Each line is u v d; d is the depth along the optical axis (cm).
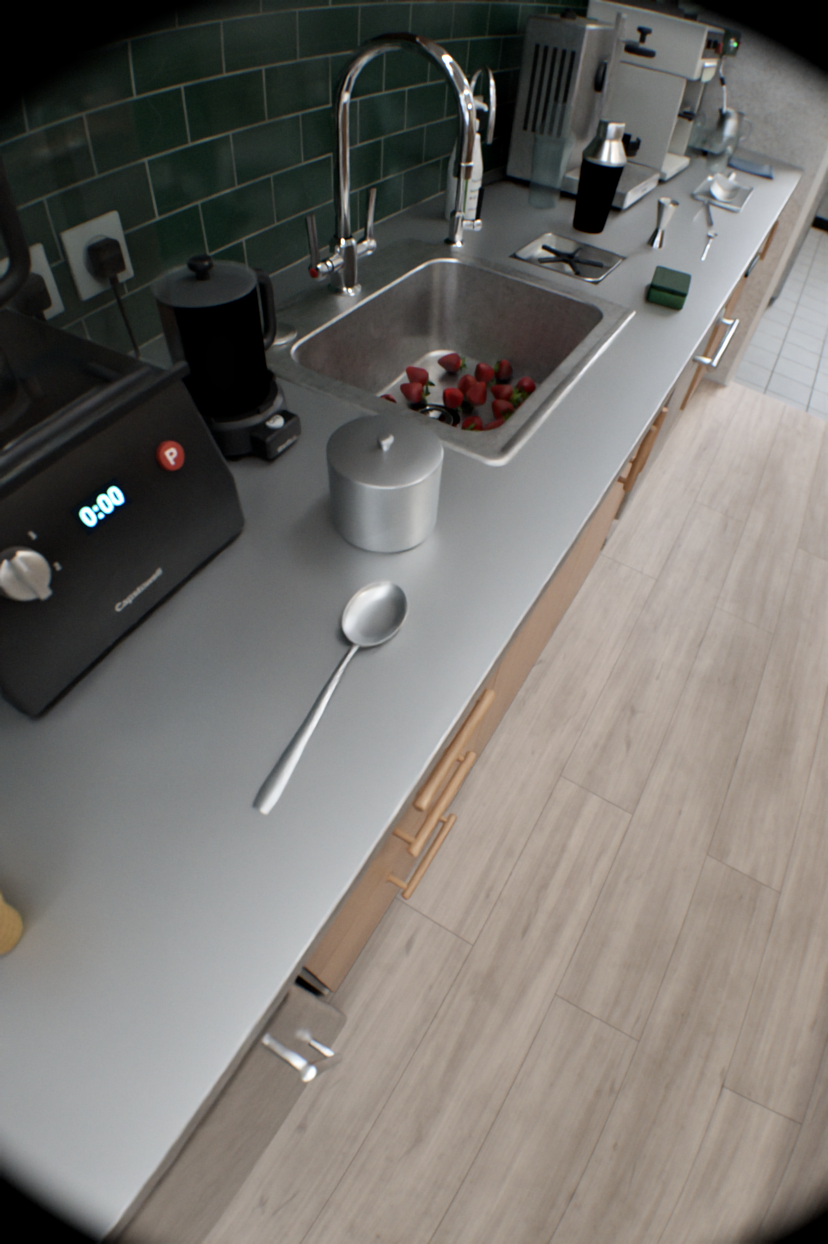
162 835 42.8
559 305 98.6
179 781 45.3
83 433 41.5
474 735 108.2
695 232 123.5
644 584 182.6
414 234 107.9
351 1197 94.2
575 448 72.7
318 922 40.4
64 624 44.7
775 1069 109.9
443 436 71.4
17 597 39.7
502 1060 109.4
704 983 119.4
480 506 65.4
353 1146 99.2
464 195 108.4
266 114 76.2
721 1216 93.7
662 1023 114.6
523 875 130.3
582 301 96.4
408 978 116.8
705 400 246.4
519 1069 108.6
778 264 210.7
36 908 39.0
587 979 118.9
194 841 42.8
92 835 42.3
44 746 45.8
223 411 62.8
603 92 115.9
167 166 68.3
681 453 222.8
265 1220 90.6
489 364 112.5
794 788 146.8
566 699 157.0
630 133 137.8
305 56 75.3
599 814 139.6
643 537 194.5
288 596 56.3
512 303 102.4
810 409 252.0
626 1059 110.5
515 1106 104.8
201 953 38.5
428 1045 110.1
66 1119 31.9
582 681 160.6
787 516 207.3
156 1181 32.3
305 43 73.8
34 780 44.2
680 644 170.3
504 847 133.6
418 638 54.6
